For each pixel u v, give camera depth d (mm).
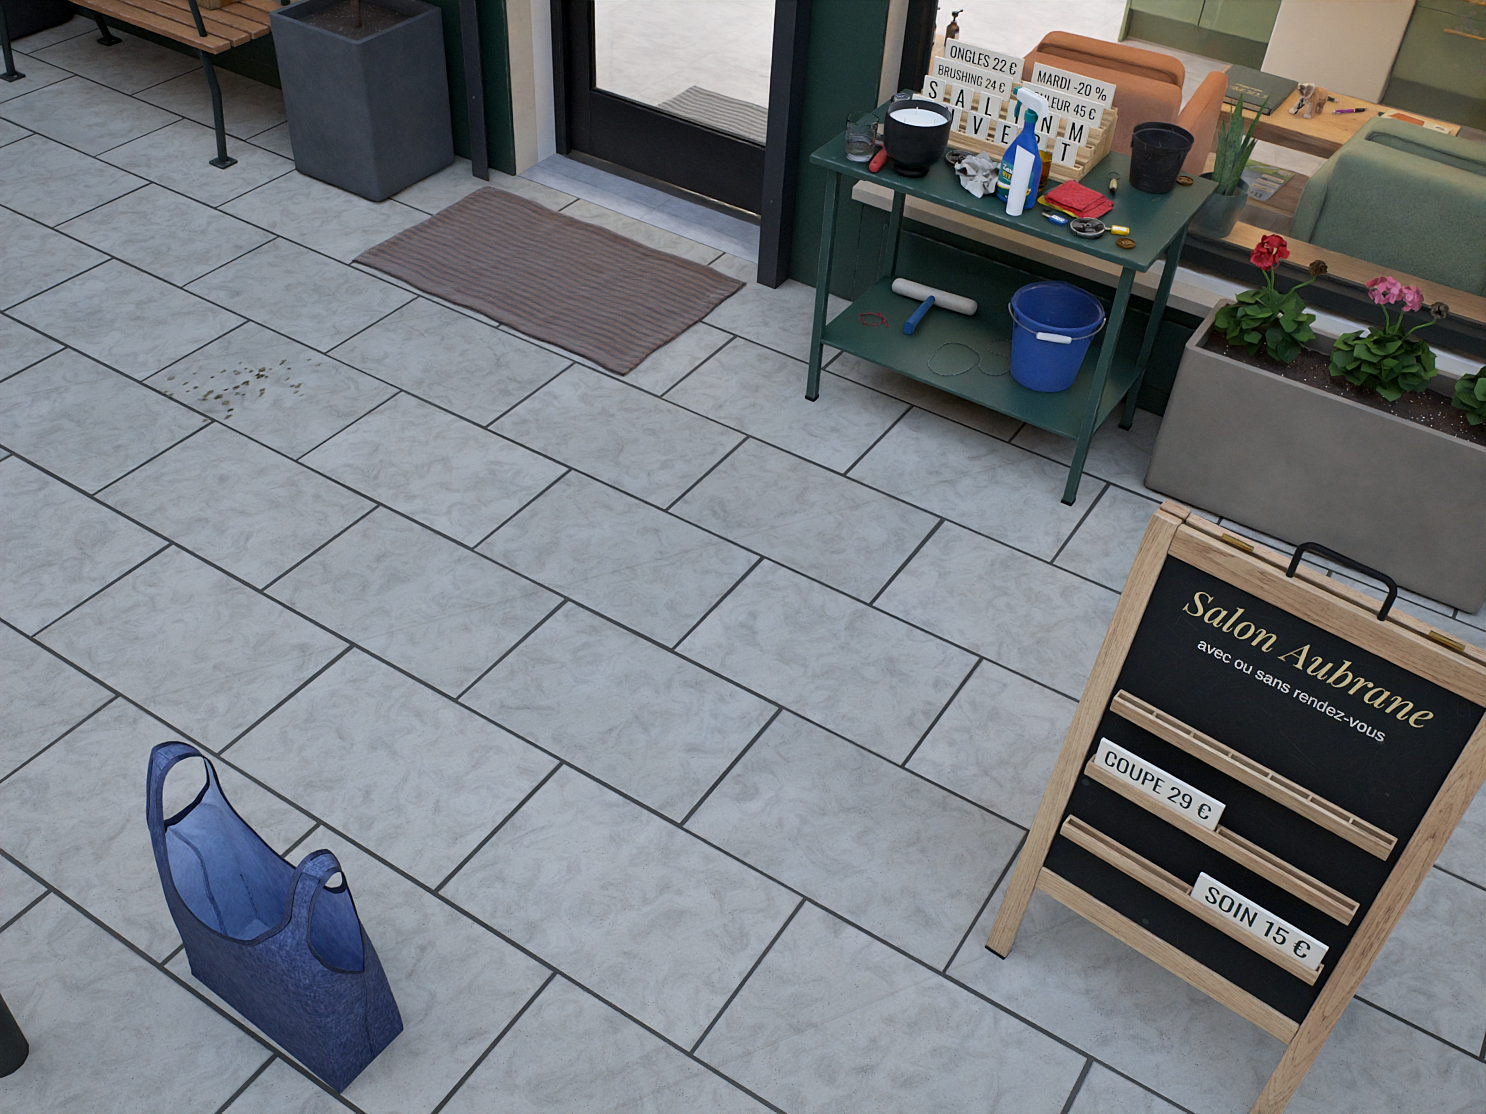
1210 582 2190
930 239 4193
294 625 3295
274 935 2197
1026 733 3158
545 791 2967
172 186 4831
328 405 3940
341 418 3898
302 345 4155
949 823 2958
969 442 3965
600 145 5073
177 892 2280
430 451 3809
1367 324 3801
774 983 2655
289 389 3987
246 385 3990
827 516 3690
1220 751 2257
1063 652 3358
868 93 4047
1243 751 2257
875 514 3707
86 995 2564
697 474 3794
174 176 4885
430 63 4736
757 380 4139
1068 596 3507
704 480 3775
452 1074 2488
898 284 4108
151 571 3405
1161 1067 2567
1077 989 2678
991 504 3762
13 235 4536
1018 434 4004
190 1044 2504
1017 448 3956
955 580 3529
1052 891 2588
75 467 3684
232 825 2469
